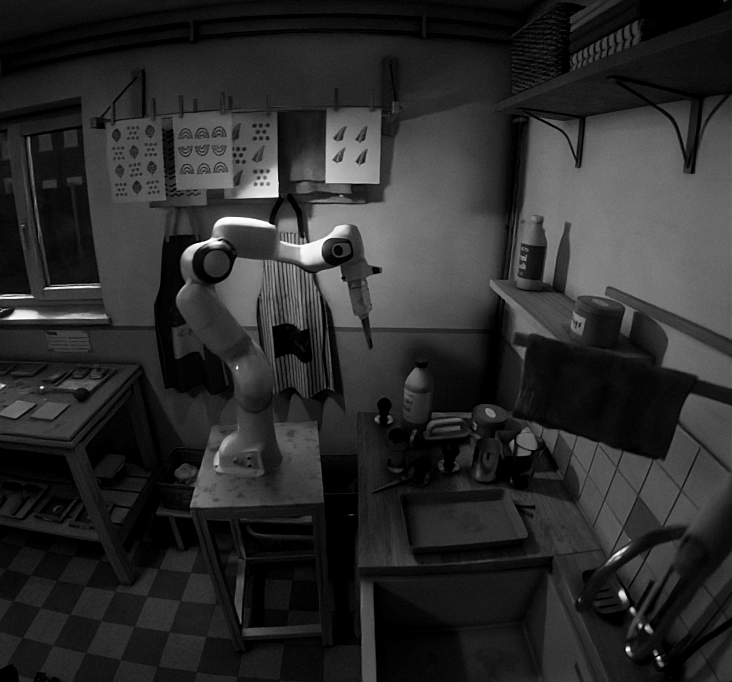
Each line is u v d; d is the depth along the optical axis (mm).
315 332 1816
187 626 1531
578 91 755
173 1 1231
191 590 1705
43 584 1588
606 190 974
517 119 1461
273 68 1432
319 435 2064
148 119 1200
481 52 1421
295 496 1193
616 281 954
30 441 1316
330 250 1259
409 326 1856
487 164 1595
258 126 1310
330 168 1291
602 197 995
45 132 1619
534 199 1438
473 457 1188
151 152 1242
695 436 672
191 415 2007
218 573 1239
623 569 833
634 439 582
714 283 631
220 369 1862
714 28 341
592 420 612
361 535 999
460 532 1003
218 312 1077
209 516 1142
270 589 1756
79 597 1567
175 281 1682
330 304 1809
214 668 1372
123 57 1372
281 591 1751
